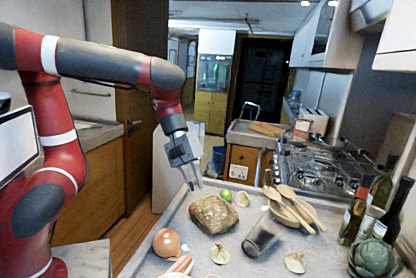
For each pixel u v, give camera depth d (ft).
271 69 23.384
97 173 5.592
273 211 2.800
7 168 1.874
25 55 1.691
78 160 2.577
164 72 1.983
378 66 2.460
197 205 2.736
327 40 5.157
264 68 23.539
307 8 7.776
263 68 23.192
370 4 3.729
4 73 5.153
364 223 2.622
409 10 2.057
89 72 1.830
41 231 2.036
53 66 1.768
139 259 2.085
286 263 2.253
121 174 6.640
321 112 6.508
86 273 2.594
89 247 2.945
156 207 7.479
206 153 12.899
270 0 7.163
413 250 2.456
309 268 2.243
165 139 6.712
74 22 5.405
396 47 2.169
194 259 2.249
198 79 15.106
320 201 3.224
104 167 5.821
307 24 8.712
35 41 1.697
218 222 2.527
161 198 7.363
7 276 2.084
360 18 4.179
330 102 6.486
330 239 2.651
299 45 10.119
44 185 2.043
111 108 6.228
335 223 2.937
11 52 1.659
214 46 14.243
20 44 1.667
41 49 1.705
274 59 23.042
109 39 5.662
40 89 2.285
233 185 3.481
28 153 2.180
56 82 2.361
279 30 12.933
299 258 2.201
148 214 7.530
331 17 4.993
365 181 2.318
